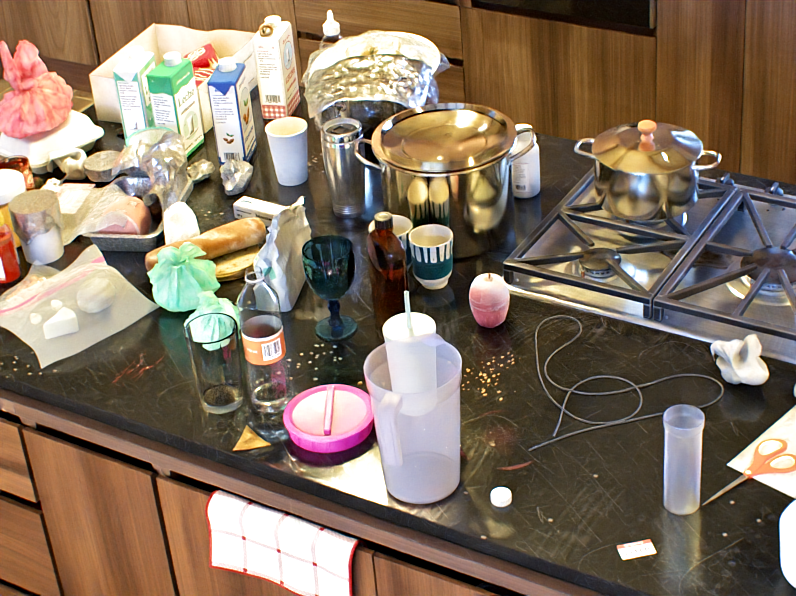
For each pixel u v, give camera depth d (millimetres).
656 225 2973
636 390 2568
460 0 4750
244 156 3315
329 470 2457
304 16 5100
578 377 2610
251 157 3359
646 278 2838
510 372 2637
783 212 2993
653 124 2907
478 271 2909
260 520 2500
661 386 2572
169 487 2607
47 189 3057
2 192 3047
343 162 3031
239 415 2595
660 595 2172
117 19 5553
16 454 2805
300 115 3509
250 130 3346
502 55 4770
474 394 2593
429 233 2873
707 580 2189
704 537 2262
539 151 3281
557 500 2356
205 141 3439
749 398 2526
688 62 4447
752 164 4502
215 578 2669
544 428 2504
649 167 2863
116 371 2729
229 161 3211
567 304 2789
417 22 4875
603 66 4602
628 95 4606
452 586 2352
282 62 3425
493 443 2482
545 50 4680
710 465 2395
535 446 2463
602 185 2930
